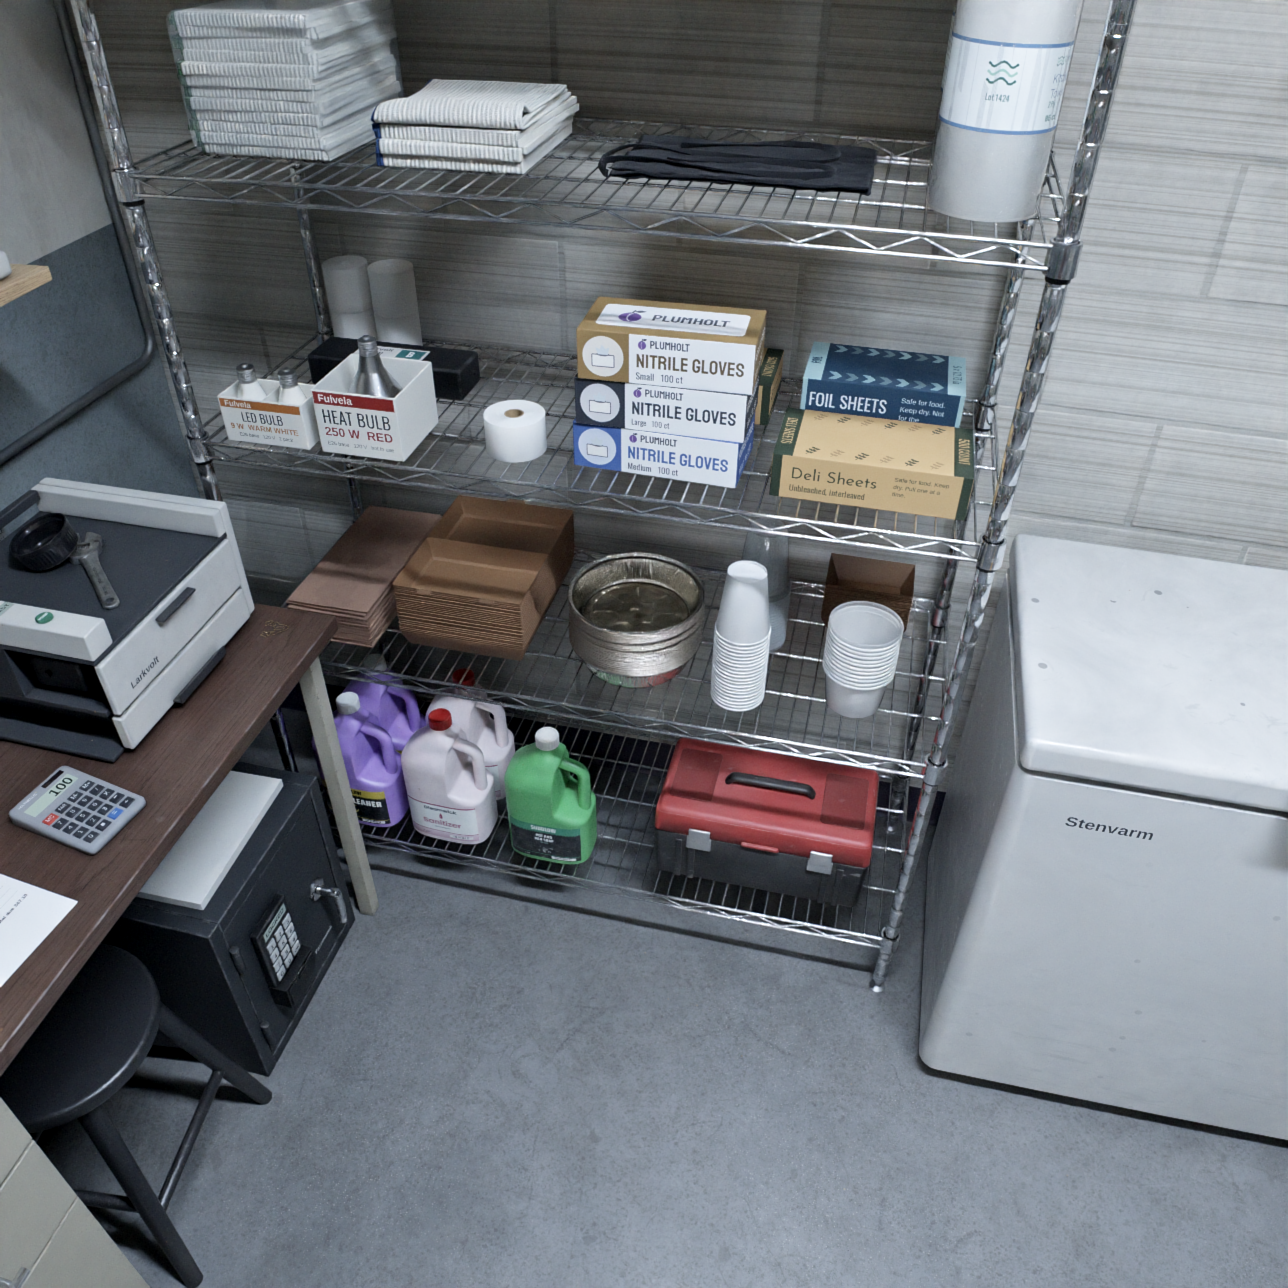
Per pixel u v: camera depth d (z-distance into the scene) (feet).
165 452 7.018
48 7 5.418
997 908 5.070
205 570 5.016
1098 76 3.350
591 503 6.709
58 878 4.169
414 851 6.837
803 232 5.367
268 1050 6.035
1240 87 4.514
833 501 4.724
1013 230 5.116
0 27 5.148
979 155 3.747
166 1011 5.117
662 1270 5.293
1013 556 5.566
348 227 5.942
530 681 7.807
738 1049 6.277
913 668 6.897
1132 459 5.678
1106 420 5.583
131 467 6.707
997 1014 5.577
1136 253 5.041
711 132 4.959
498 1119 5.919
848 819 6.203
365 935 6.892
